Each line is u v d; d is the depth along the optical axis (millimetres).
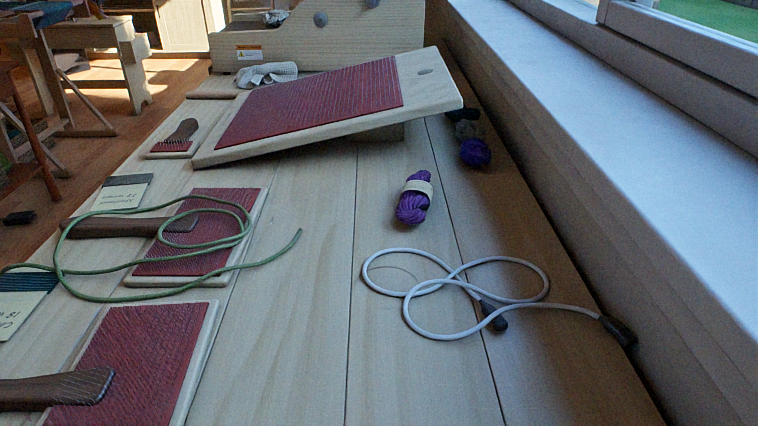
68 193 2352
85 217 609
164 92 3675
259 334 464
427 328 470
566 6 908
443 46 1460
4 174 2007
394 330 468
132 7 4325
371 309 493
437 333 464
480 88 1088
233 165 775
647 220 354
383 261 560
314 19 1138
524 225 624
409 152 815
